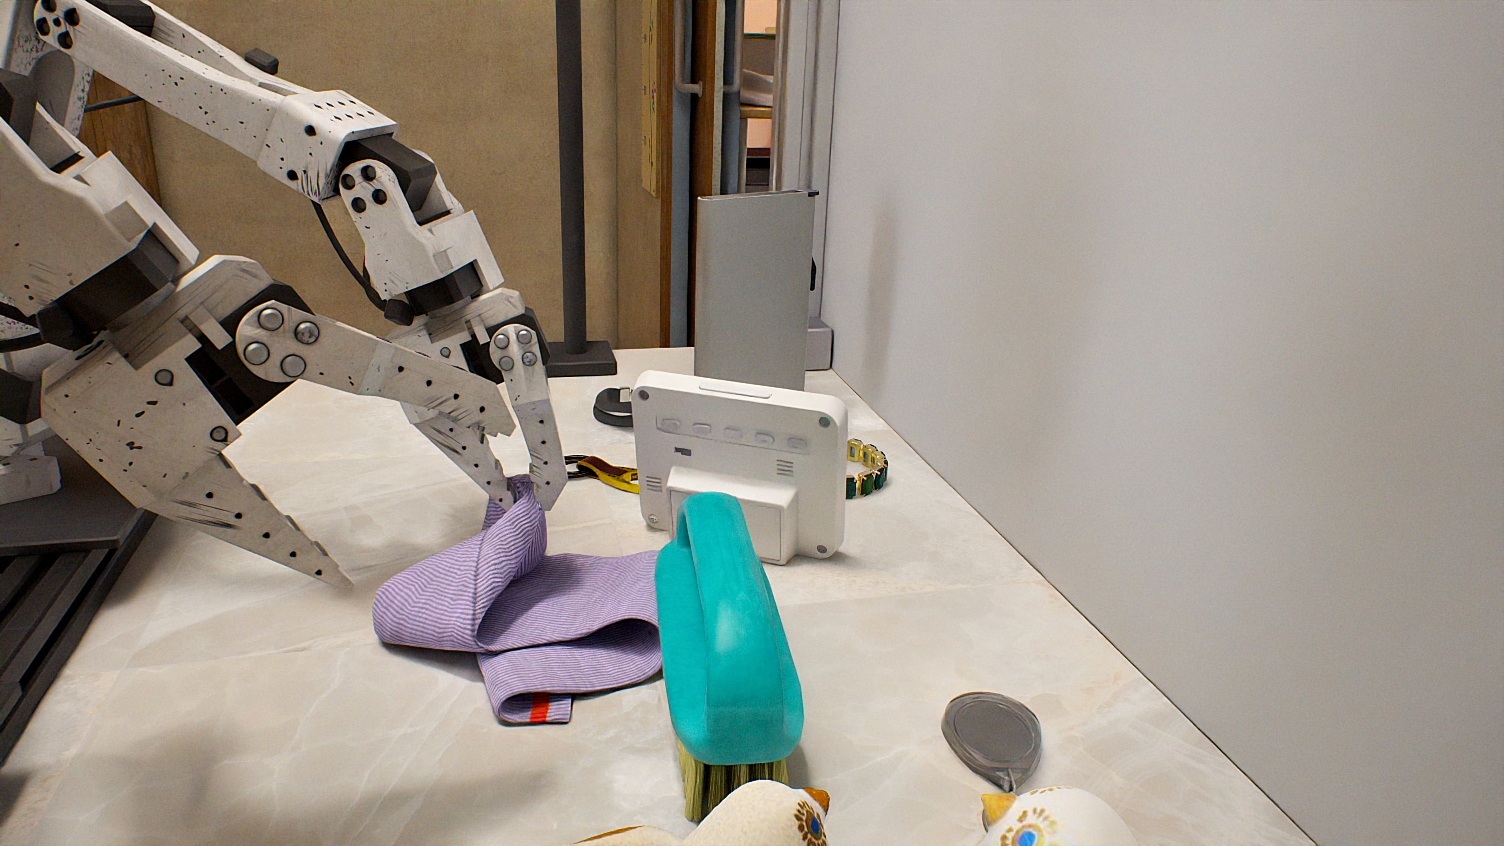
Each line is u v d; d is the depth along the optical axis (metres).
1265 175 0.375
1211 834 0.370
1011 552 0.568
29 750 0.389
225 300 0.283
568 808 0.371
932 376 0.667
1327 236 0.349
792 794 0.263
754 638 0.351
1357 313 0.338
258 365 0.283
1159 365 0.440
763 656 0.348
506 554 0.459
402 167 0.432
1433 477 0.314
